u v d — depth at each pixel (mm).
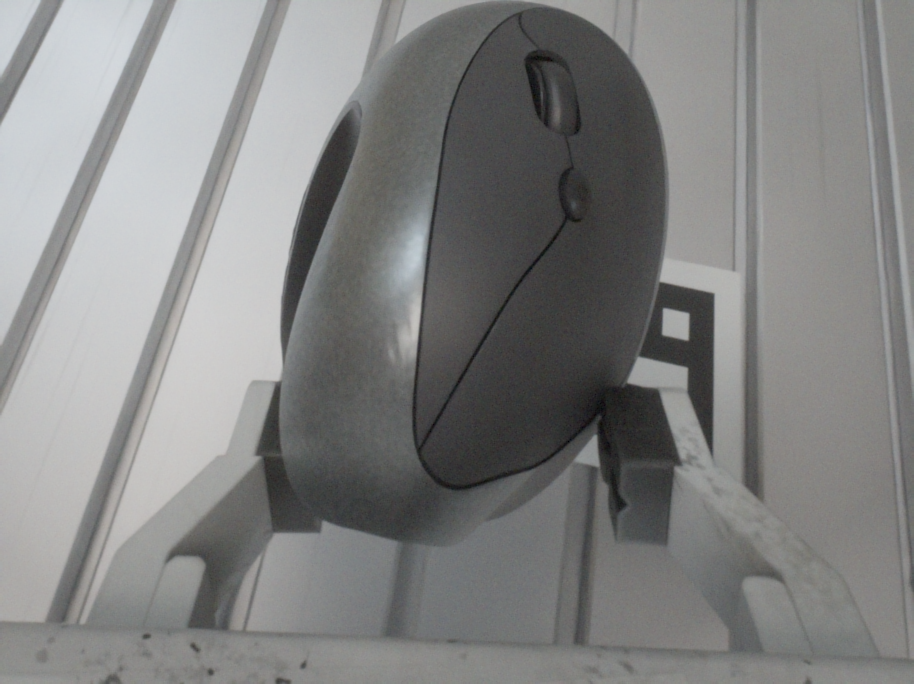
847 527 240
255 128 314
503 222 109
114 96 324
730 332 269
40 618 236
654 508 119
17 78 339
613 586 235
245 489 117
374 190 119
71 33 339
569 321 110
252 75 339
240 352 272
